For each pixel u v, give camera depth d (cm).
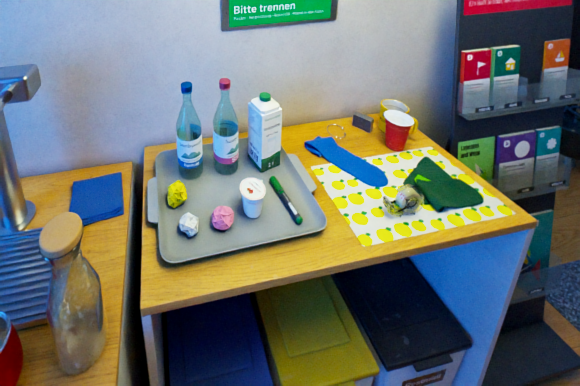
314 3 95.6
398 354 84.1
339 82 105.8
